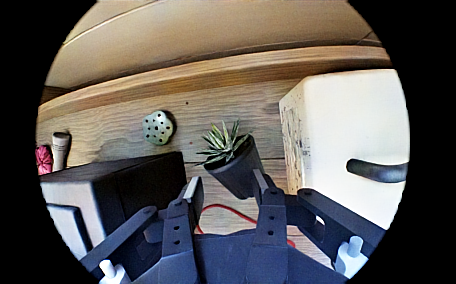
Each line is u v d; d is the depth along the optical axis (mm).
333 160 137
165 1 202
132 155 342
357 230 57
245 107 293
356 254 51
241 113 295
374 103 126
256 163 232
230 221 317
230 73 225
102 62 352
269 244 55
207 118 307
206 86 282
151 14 225
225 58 208
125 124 339
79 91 256
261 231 62
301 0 214
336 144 135
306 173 163
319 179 141
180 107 314
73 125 369
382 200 131
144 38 287
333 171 137
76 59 308
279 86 279
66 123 373
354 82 128
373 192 132
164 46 328
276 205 84
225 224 320
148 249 88
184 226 71
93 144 360
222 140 247
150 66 423
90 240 132
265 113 287
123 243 70
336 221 65
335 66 213
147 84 237
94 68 375
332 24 273
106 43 279
